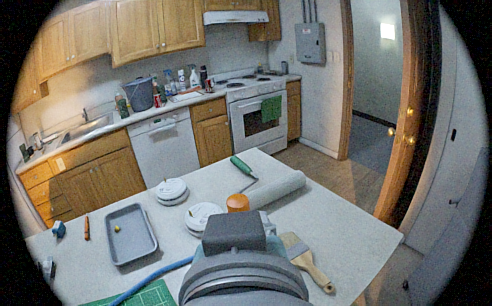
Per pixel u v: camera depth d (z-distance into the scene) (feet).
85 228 1.857
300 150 9.292
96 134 4.921
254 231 0.339
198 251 0.411
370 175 7.204
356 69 11.302
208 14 6.203
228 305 0.217
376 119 11.334
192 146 6.985
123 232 1.919
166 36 6.032
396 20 7.721
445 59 2.369
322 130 8.624
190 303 0.227
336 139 8.149
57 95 5.159
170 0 5.528
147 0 5.109
